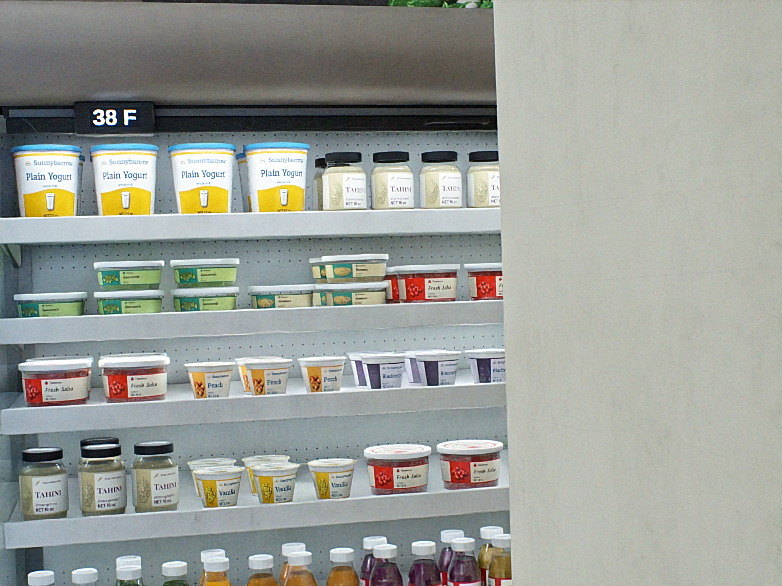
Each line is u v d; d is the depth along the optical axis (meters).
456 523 2.556
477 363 2.111
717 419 0.285
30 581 1.892
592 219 0.355
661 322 0.313
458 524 2.557
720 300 0.282
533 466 0.413
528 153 0.407
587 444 0.365
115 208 2.006
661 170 0.309
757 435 0.267
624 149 0.331
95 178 2.030
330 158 2.093
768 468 0.263
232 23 1.757
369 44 1.798
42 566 2.359
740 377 0.274
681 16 0.295
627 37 0.326
